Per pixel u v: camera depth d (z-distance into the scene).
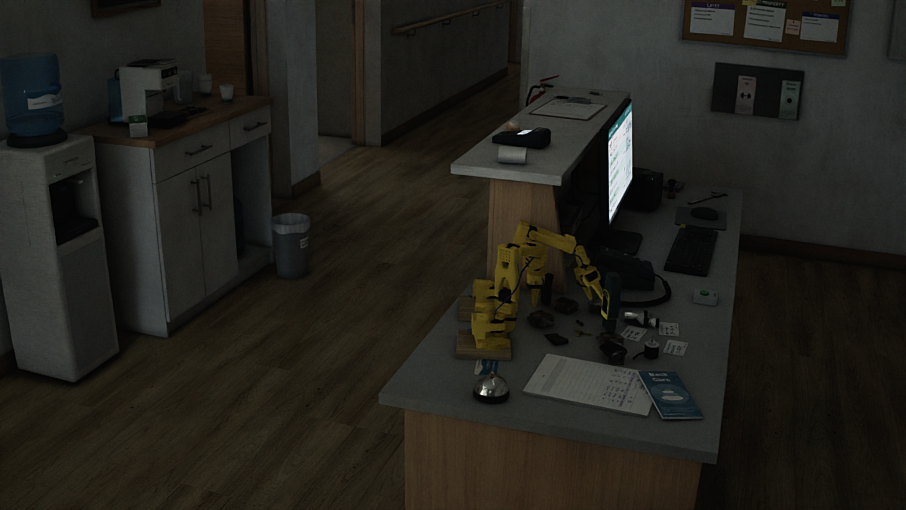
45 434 3.186
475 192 6.157
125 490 2.899
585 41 5.119
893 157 4.788
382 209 5.763
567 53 5.176
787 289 4.676
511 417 2.003
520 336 2.387
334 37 7.274
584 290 2.517
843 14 4.611
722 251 3.032
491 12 9.754
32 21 3.465
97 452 3.099
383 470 3.077
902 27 4.469
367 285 4.598
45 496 2.836
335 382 3.648
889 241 4.950
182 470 3.026
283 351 3.889
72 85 3.763
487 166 2.589
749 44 4.826
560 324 2.462
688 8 4.864
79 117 3.840
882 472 3.079
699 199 3.571
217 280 4.278
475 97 9.321
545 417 2.004
